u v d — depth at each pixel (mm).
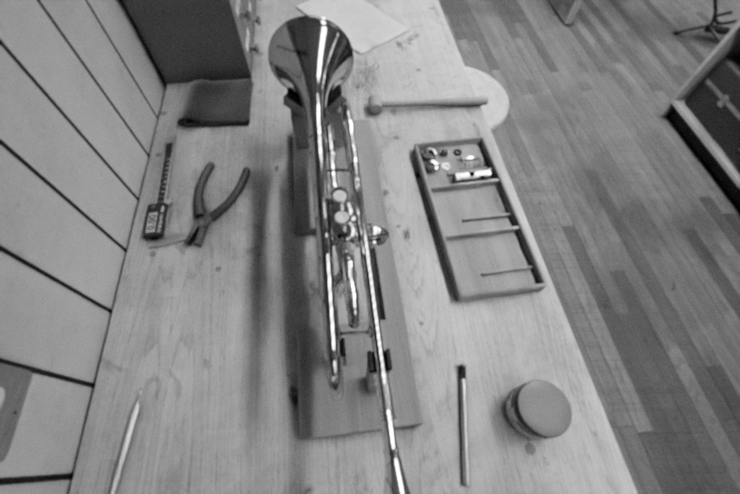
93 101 510
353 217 464
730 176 1618
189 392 440
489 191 590
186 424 423
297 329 462
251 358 461
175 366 455
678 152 1815
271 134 658
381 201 563
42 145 413
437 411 432
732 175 1610
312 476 398
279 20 841
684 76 2115
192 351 465
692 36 2317
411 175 612
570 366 458
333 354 320
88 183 484
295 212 551
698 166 1770
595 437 419
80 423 430
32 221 389
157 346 468
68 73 466
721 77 1648
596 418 429
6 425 292
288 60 499
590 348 1328
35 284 386
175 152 635
